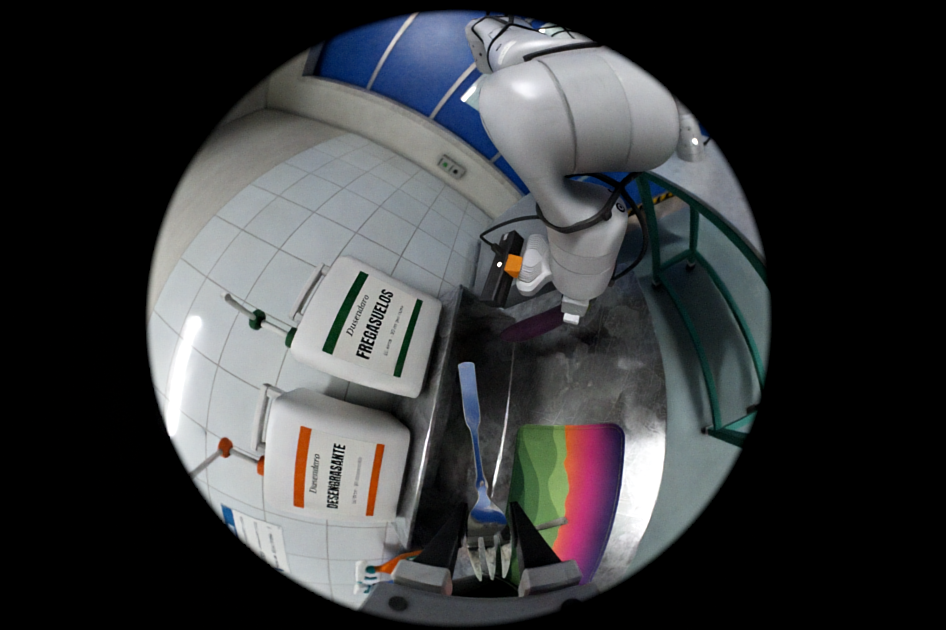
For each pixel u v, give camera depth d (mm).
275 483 96
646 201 311
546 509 177
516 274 224
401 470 234
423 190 800
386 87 392
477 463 96
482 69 85
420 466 228
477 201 1059
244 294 253
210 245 157
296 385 312
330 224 462
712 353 262
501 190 945
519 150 51
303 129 373
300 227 389
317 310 233
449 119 633
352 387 407
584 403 247
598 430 201
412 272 630
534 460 261
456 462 408
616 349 236
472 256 877
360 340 268
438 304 390
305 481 131
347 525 218
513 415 360
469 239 907
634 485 100
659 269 518
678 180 119
